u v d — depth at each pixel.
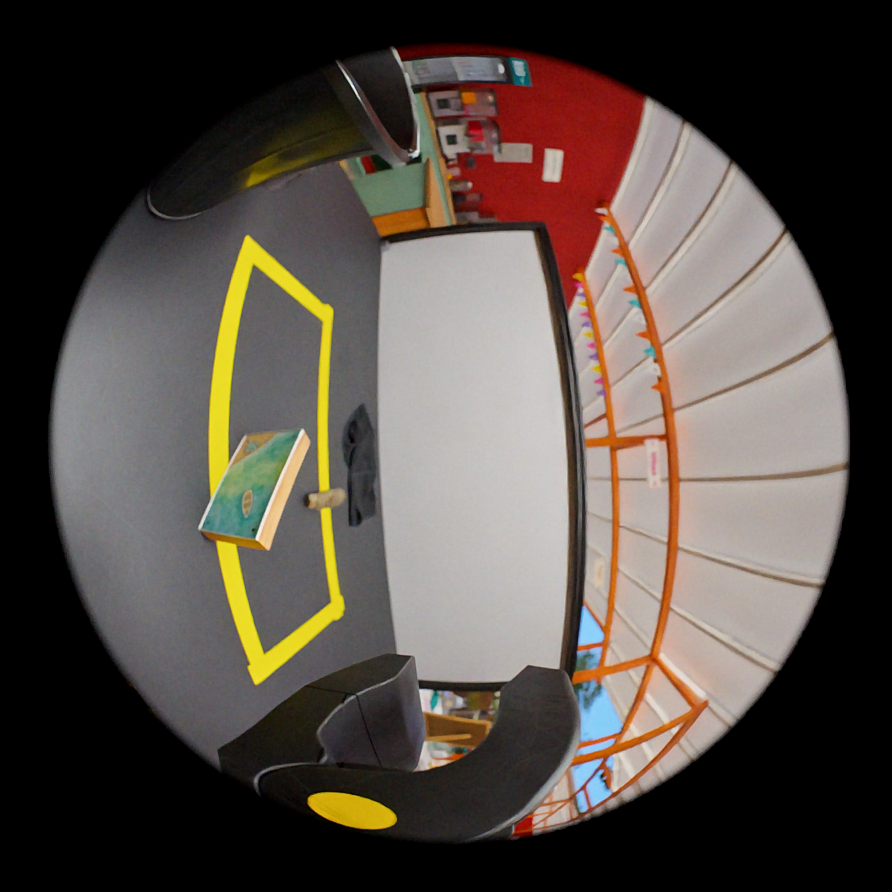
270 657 0.328
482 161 2.596
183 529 0.240
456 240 0.938
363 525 0.763
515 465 0.874
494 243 0.920
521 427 0.878
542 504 0.858
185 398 0.258
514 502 0.869
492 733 0.053
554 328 0.880
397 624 0.890
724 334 1.779
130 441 0.173
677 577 2.618
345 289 0.694
